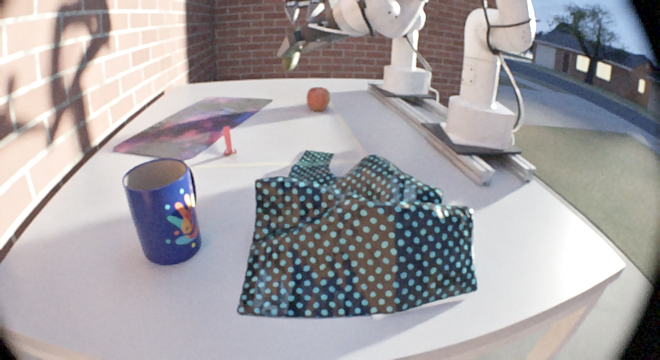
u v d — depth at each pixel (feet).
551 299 0.909
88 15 1.897
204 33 6.810
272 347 0.831
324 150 2.142
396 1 1.568
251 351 0.812
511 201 1.573
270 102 3.228
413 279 0.957
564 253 1.135
